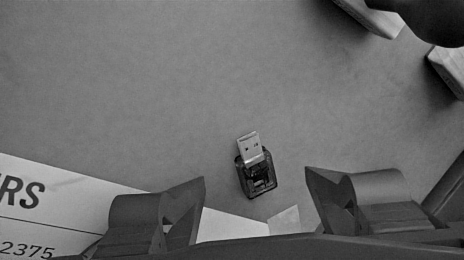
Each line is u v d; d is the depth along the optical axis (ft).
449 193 1.042
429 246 0.327
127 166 0.661
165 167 0.693
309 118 0.776
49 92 0.553
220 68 0.644
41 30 0.512
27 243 0.651
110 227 0.469
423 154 0.991
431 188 1.083
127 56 0.574
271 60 0.677
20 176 0.592
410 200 0.447
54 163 0.606
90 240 0.699
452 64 0.783
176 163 0.698
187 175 0.721
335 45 0.717
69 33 0.528
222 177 0.757
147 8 0.553
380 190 0.451
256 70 0.674
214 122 0.690
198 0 0.577
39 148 0.585
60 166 0.612
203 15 0.591
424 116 0.920
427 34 0.510
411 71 0.831
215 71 0.643
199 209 0.660
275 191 0.836
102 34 0.545
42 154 0.592
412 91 0.862
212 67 0.638
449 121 0.969
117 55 0.567
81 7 0.519
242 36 0.633
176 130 0.666
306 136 0.796
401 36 0.772
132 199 0.482
